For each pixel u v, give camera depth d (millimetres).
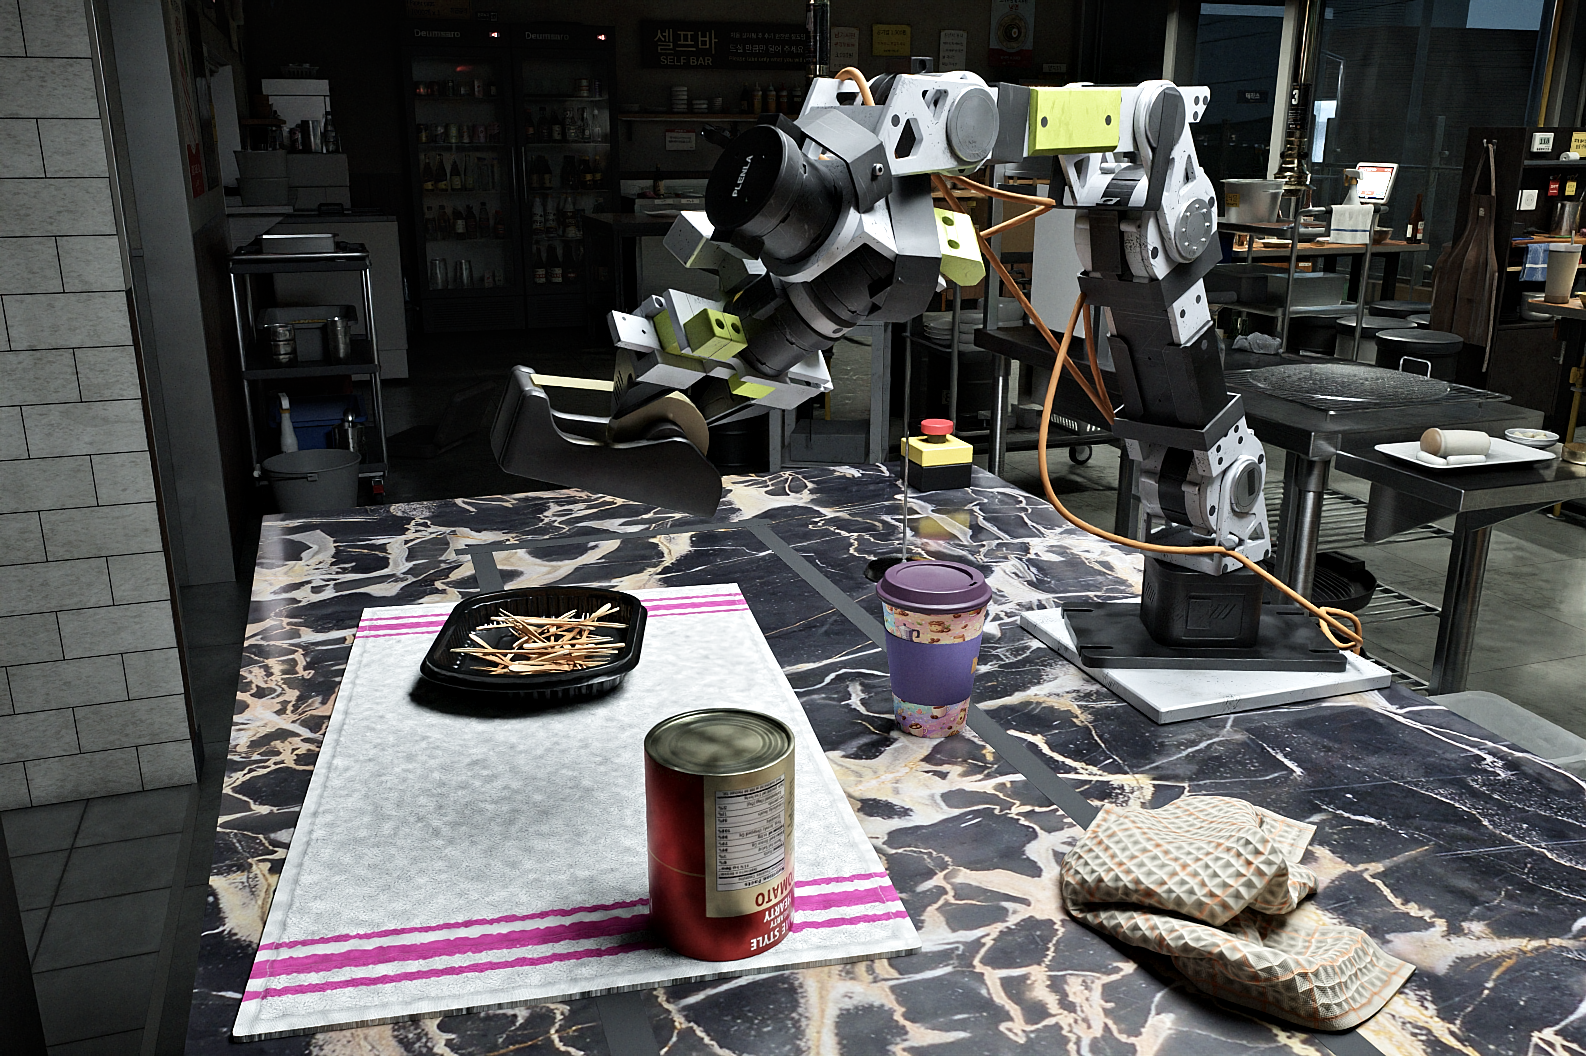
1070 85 898
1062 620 1150
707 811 667
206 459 3742
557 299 8534
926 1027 650
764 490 1612
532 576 1301
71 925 2194
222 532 3811
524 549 1385
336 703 1003
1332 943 699
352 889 759
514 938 713
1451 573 2199
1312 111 7895
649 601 1221
